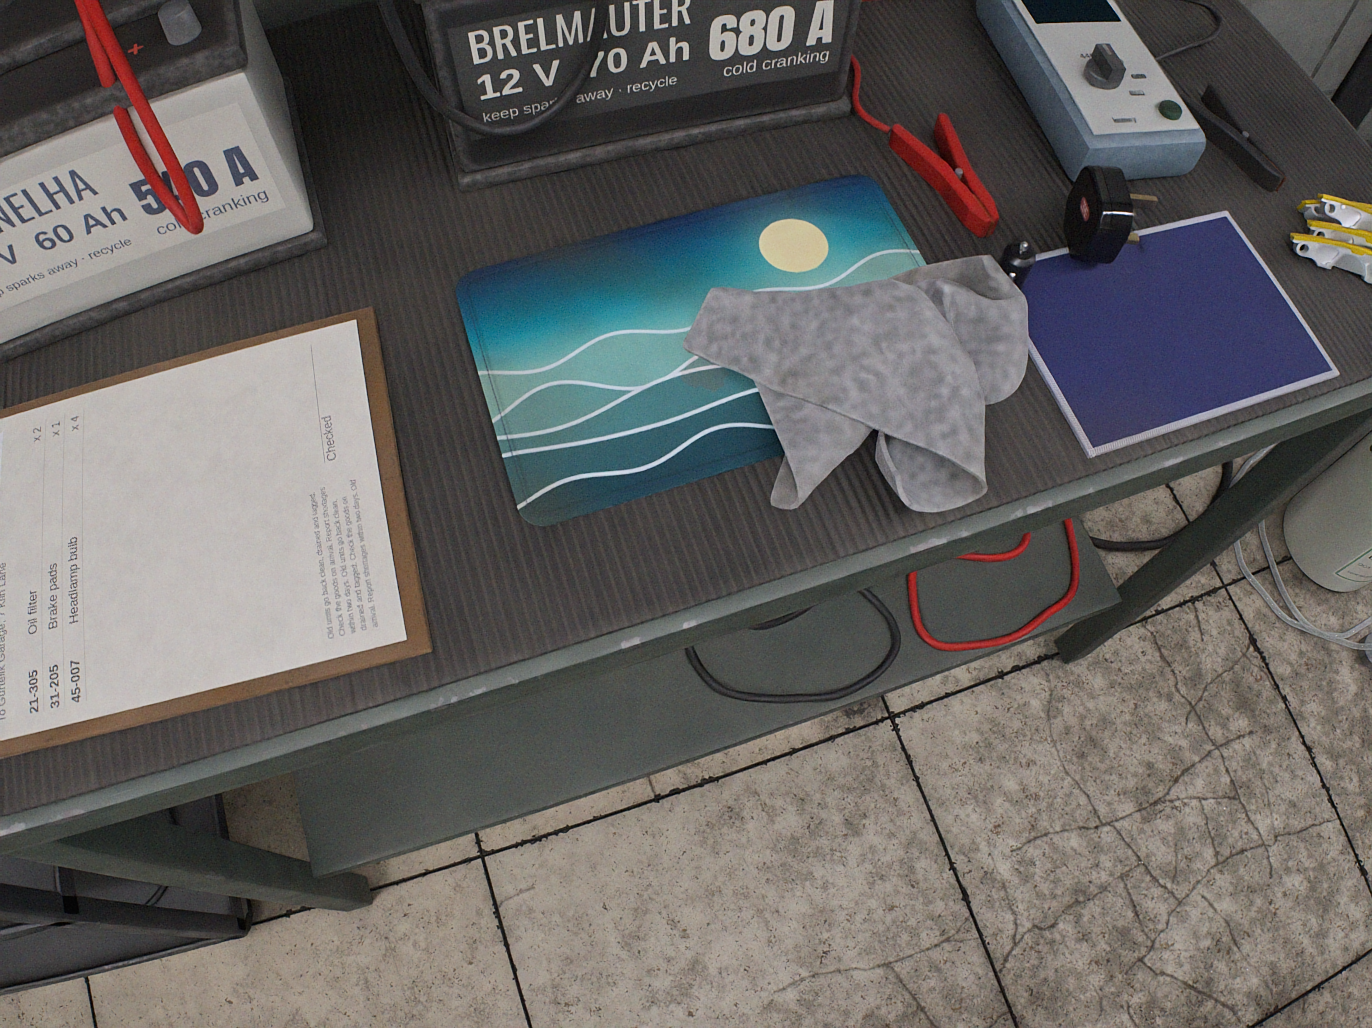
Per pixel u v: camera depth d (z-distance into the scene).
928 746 1.301
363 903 1.177
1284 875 1.208
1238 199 0.617
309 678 0.471
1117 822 1.250
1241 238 0.598
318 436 0.530
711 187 0.614
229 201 0.536
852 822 1.258
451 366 0.555
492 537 0.509
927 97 0.653
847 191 0.610
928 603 1.152
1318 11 1.078
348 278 0.584
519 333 0.562
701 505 0.516
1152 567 1.071
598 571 0.500
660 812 1.266
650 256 0.587
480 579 0.498
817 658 1.124
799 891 1.221
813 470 0.506
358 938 1.194
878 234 0.595
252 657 0.475
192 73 0.450
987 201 0.587
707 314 0.554
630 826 1.258
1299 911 1.185
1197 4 0.717
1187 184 0.622
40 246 0.503
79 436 0.532
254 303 0.577
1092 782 1.275
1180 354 0.556
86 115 0.443
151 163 0.486
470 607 0.492
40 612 0.485
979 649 1.127
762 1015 1.155
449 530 0.510
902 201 0.609
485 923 1.204
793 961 1.183
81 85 0.440
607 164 0.623
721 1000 1.163
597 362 0.553
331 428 0.532
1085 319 0.566
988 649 1.127
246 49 0.462
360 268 0.587
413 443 0.533
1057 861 1.230
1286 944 1.167
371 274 0.585
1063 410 0.539
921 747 1.300
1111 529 1.439
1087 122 0.589
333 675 0.473
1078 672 1.343
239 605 0.487
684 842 1.249
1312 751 1.283
